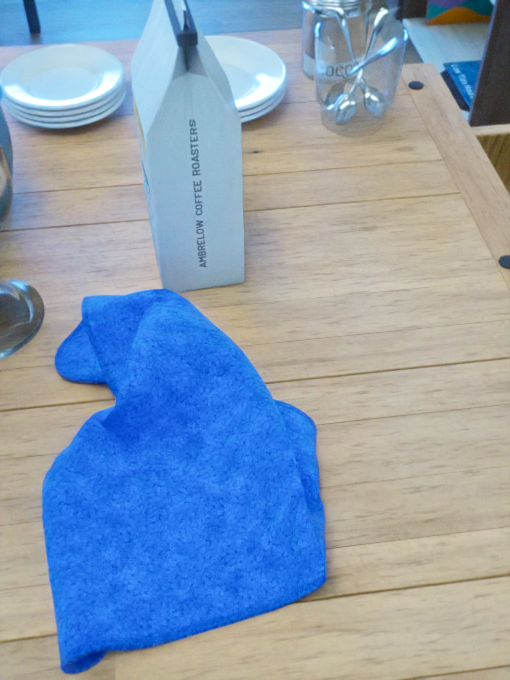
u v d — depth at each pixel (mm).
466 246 631
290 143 730
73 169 702
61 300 589
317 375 539
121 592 427
